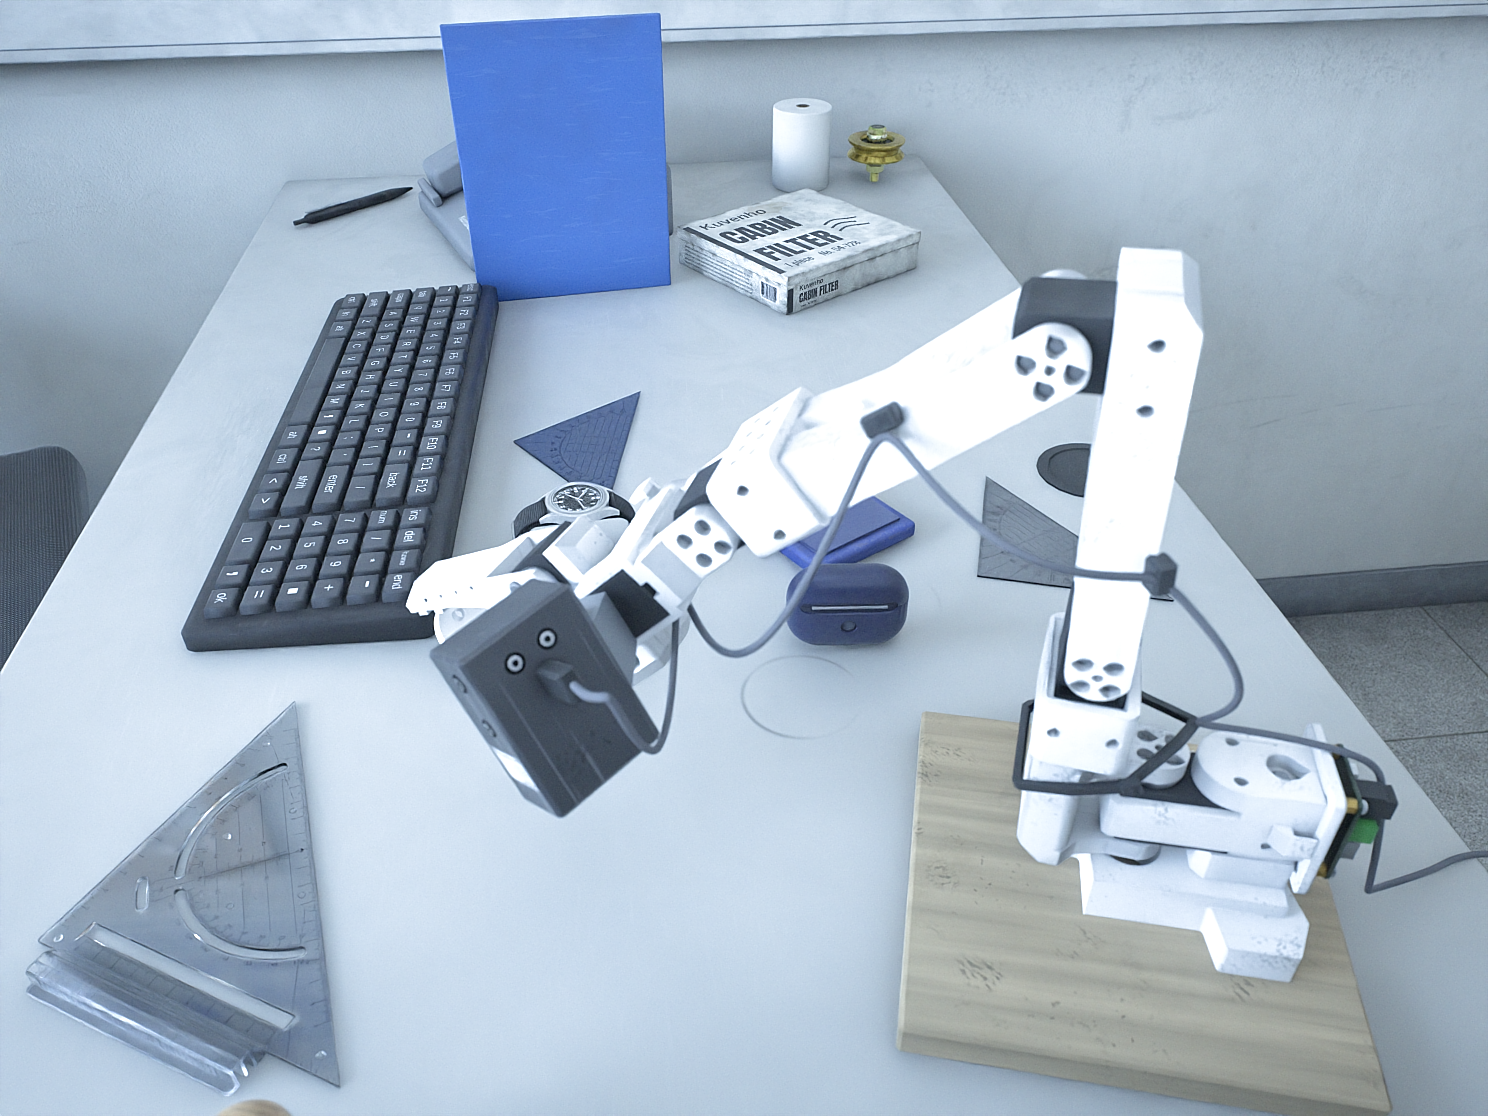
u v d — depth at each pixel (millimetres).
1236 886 447
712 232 1013
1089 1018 426
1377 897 488
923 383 383
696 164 1273
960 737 542
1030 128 1304
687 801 532
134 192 1230
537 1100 418
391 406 790
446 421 766
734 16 1151
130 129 1192
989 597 653
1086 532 357
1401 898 487
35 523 1151
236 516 698
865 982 456
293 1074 426
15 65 1144
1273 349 1520
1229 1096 410
